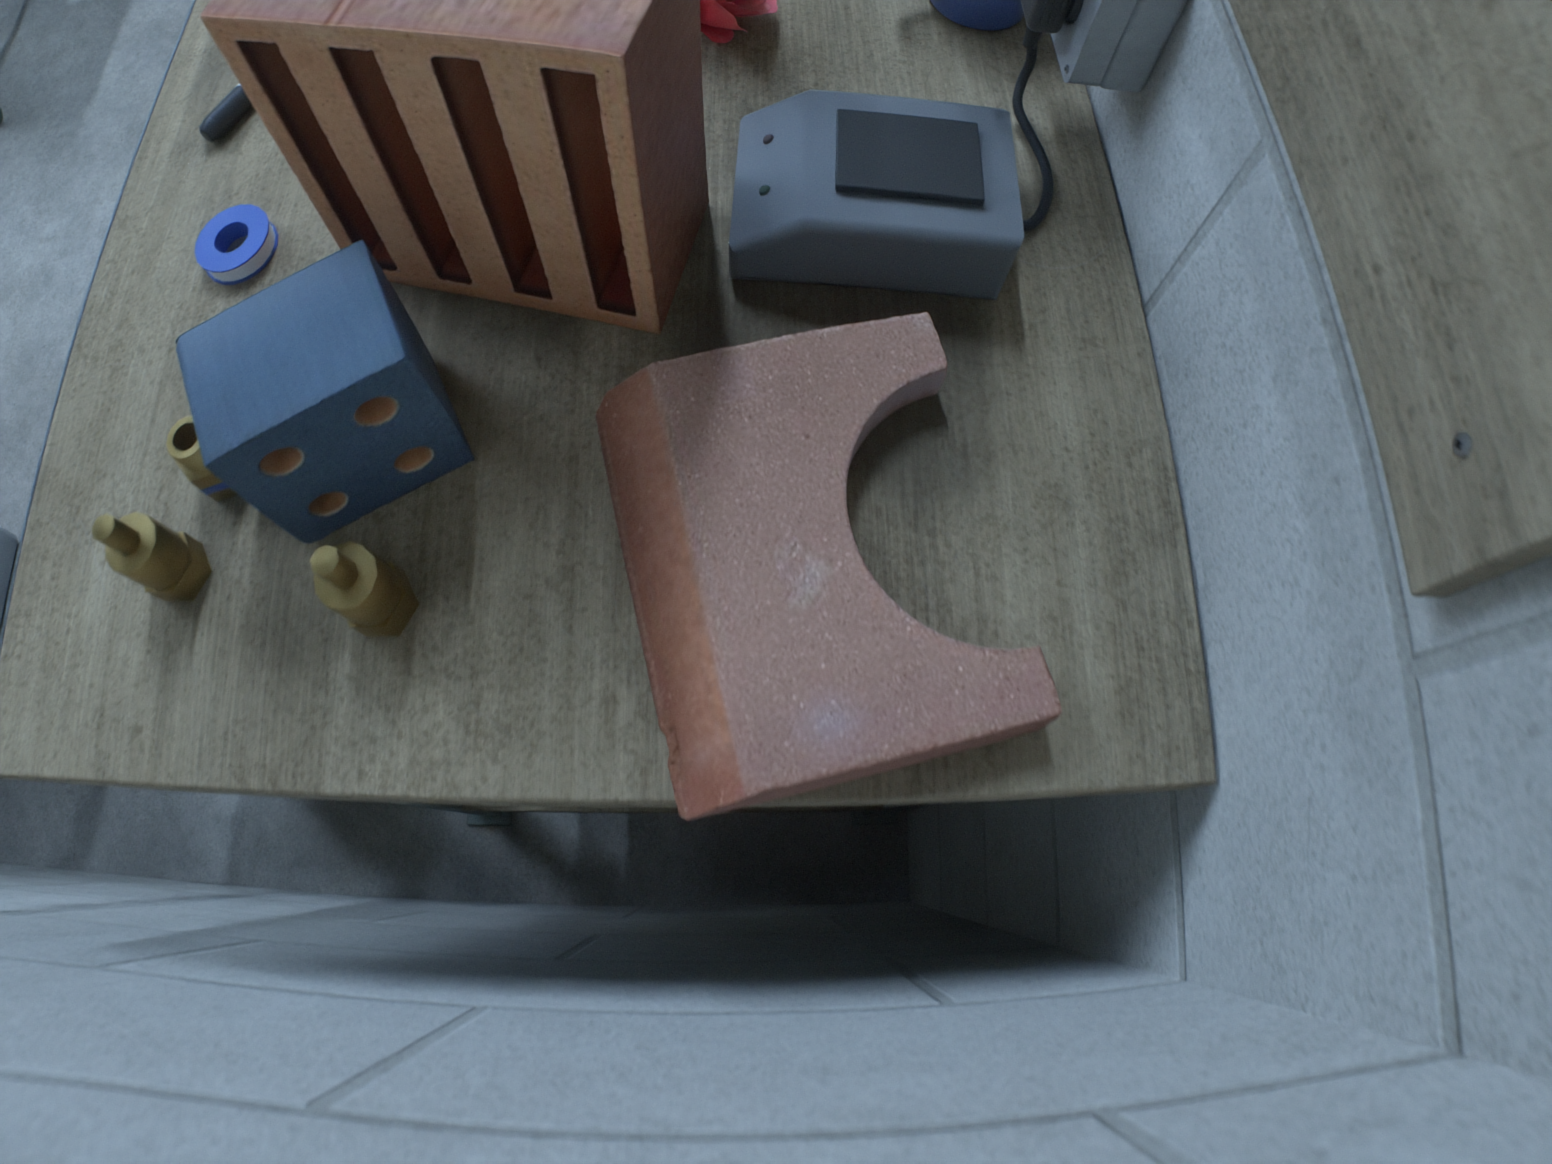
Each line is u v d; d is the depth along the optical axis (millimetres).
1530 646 230
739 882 1268
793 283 496
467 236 431
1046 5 440
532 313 488
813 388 444
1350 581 323
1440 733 269
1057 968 547
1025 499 464
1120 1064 298
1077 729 431
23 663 427
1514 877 232
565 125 349
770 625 411
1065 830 654
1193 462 457
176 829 1260
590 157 390
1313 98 292
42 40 1732
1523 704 232
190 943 580
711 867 1273
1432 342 246
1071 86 549
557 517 455
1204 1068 278
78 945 509
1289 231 348
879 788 422
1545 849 222
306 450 375
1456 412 237
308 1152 207
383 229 439
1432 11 229
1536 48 196
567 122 350
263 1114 233
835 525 425
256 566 445
